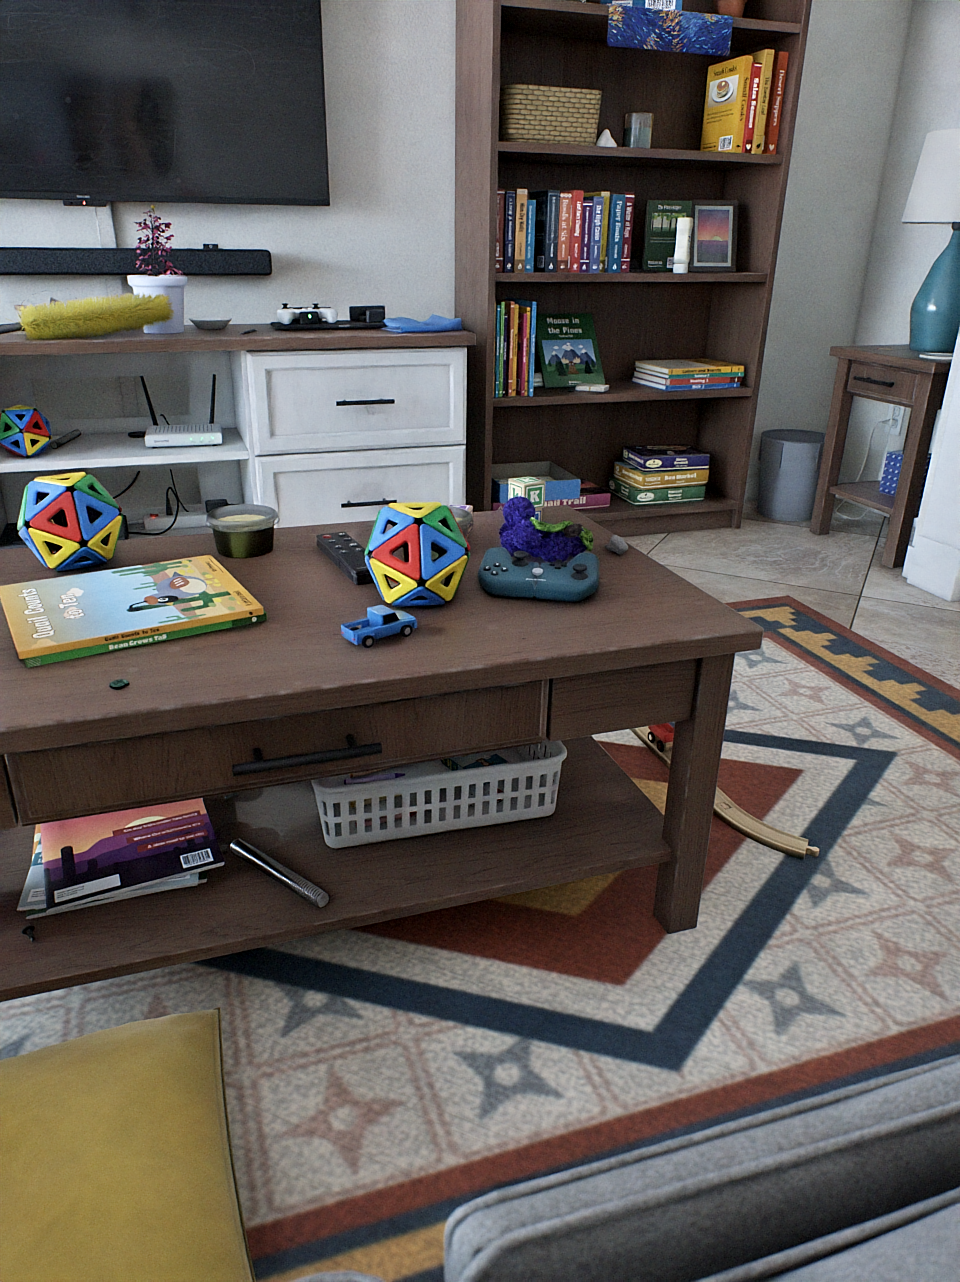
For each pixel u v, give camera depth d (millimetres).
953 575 2384
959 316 2554
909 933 1236
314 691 895
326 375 2293
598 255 2529
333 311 2360
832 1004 1119
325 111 2352
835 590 2478
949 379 2374
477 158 2401
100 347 2087
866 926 1248
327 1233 853
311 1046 1051
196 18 2189
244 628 1026
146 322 2144
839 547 2832
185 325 2454
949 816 1491
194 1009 1099
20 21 2087
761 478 3123
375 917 1075
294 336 2215
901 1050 1056
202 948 1014
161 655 957
